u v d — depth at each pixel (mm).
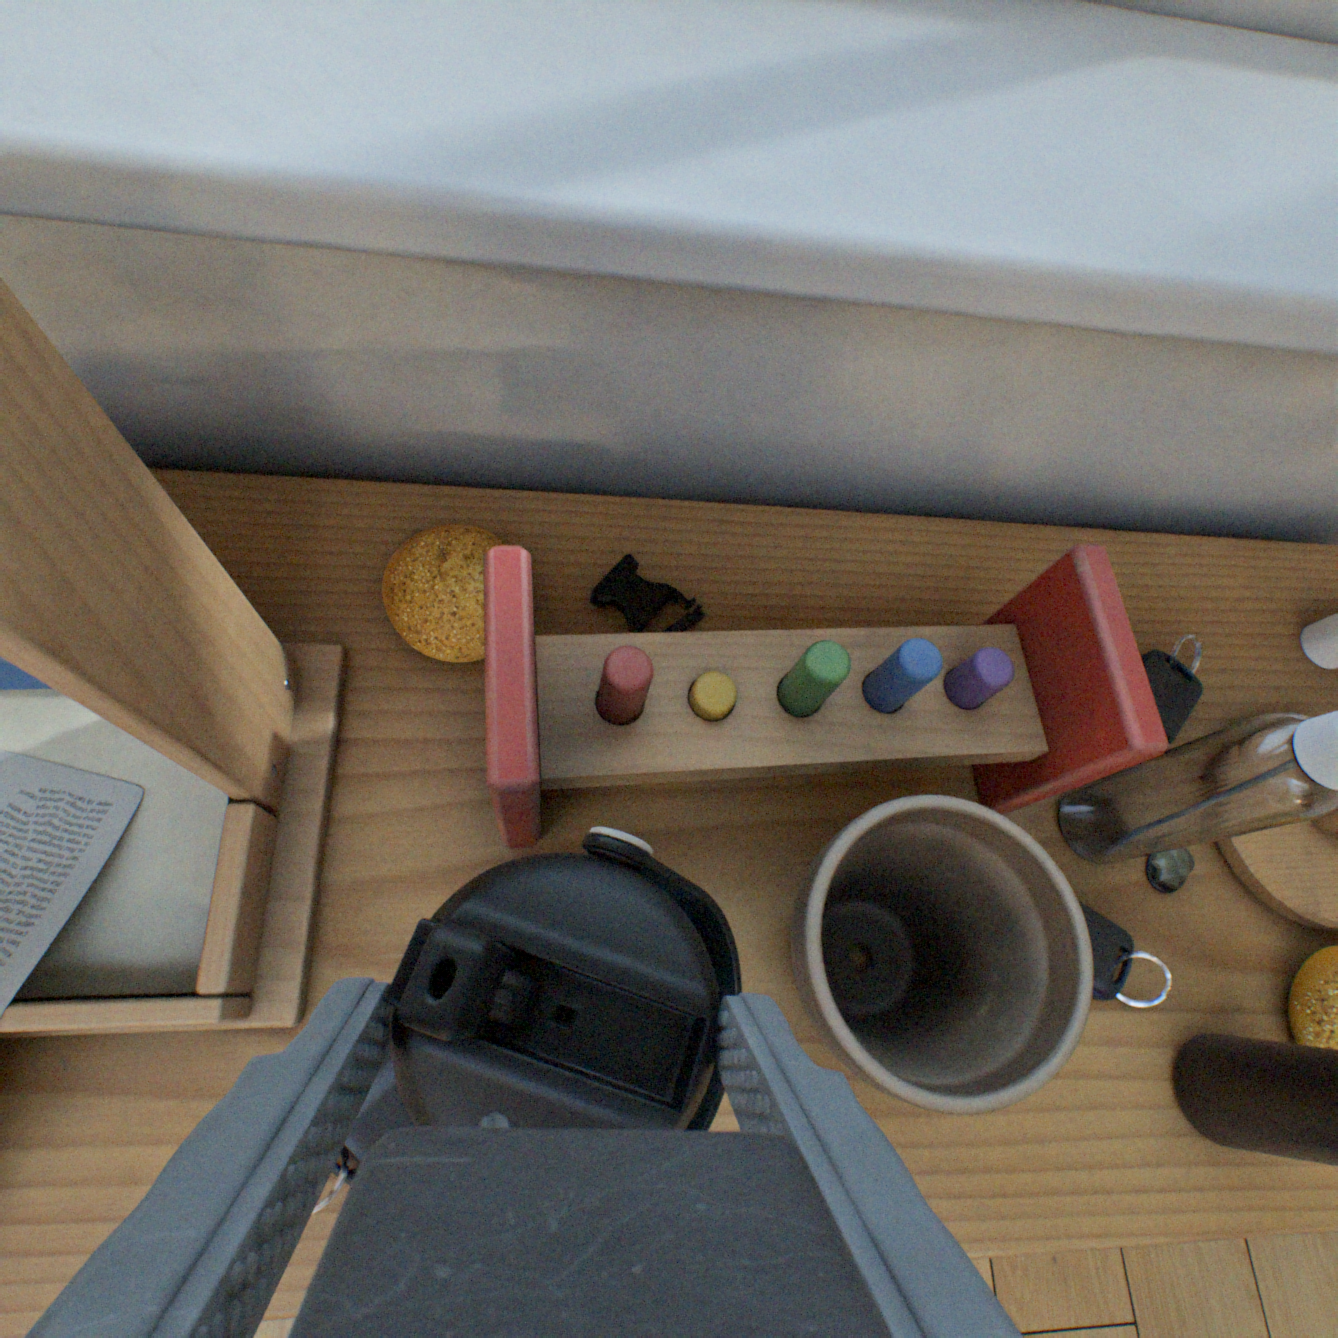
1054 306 294
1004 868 328
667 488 499
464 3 281
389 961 353
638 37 289
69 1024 288
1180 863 419
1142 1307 1046
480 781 387
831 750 345
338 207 249
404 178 248
